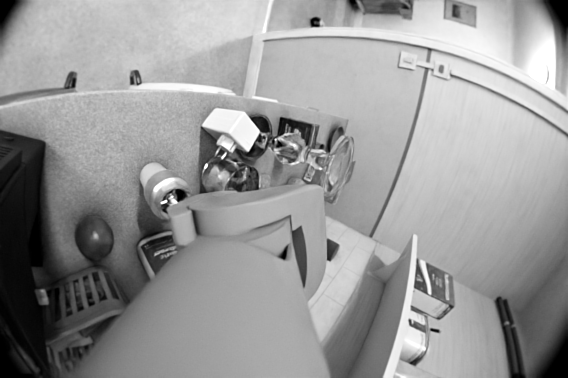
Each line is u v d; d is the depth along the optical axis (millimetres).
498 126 491
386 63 766
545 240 343
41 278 141
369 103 885
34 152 97
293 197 102
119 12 492
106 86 646
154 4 604
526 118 373
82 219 194
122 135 234
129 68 703
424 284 519
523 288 420
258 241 74
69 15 295
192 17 812
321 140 803
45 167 139
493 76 440
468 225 669
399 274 591
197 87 515
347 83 927
